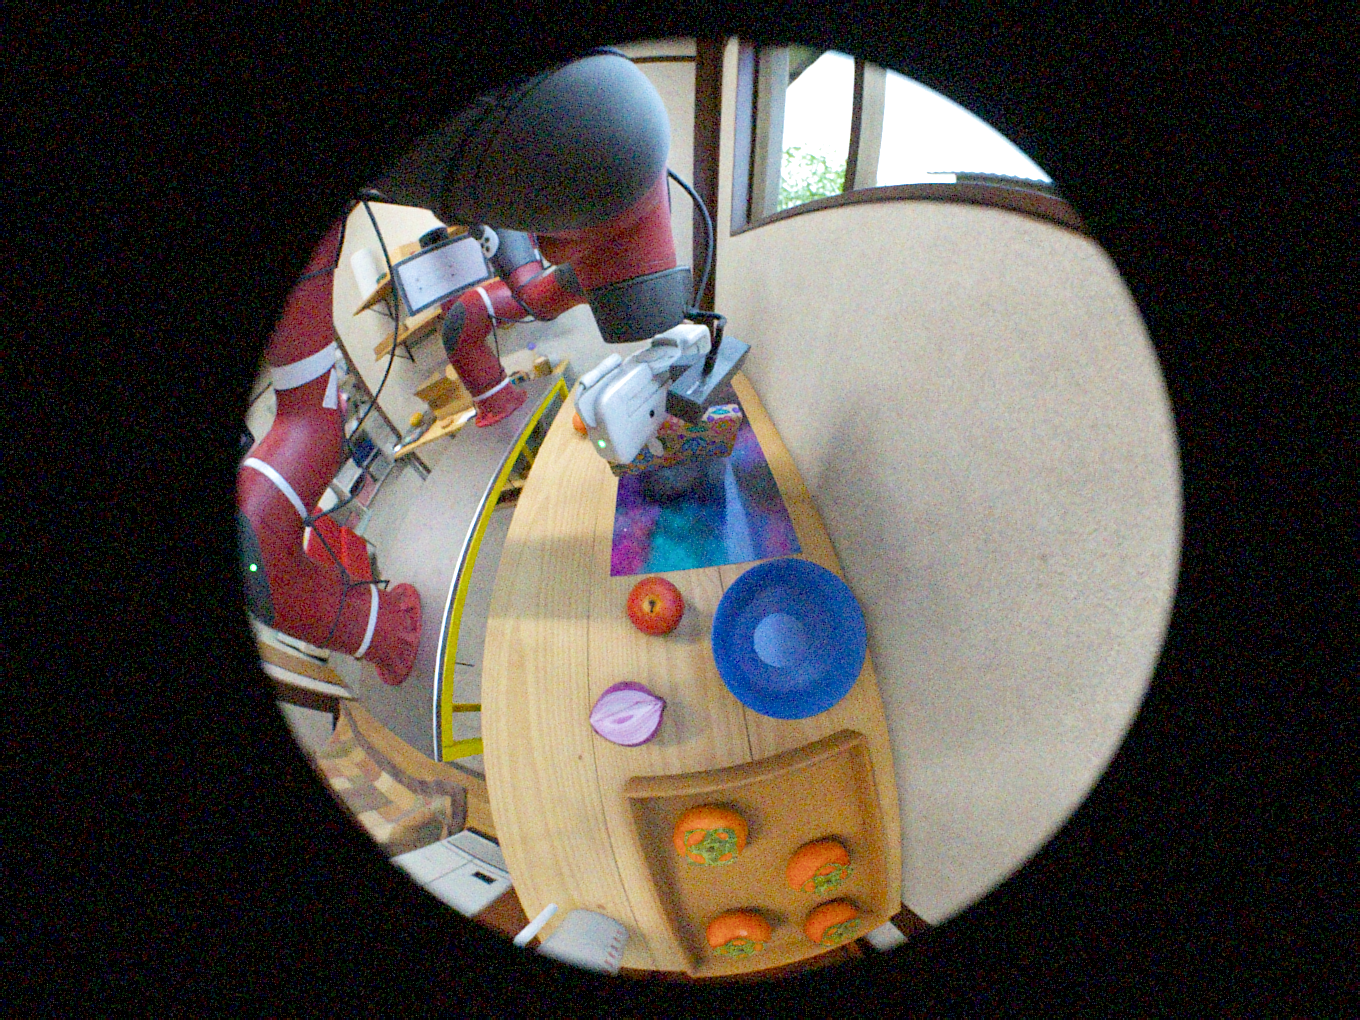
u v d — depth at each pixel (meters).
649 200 0.060
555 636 0.255
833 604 0.254
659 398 0.229
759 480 0.414
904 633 0.200
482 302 0.298
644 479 0.410
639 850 0.087
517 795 0.116
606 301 0.134
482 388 0.470
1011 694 0.063
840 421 0.295
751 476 0.419
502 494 1.365
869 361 0.213
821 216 0.171
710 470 0.425
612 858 0.087
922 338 0.137
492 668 0.214
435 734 0.124
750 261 0.441
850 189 0.129
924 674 0.160
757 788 0.156
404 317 0.437
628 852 0.097
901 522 0.211
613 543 0.337
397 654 0.157
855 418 0.263
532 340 0.929
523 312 0.415
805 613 0.271
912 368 0.160
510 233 0.162
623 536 0.345
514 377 0.894
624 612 0.283
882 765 0.156
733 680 0.200
